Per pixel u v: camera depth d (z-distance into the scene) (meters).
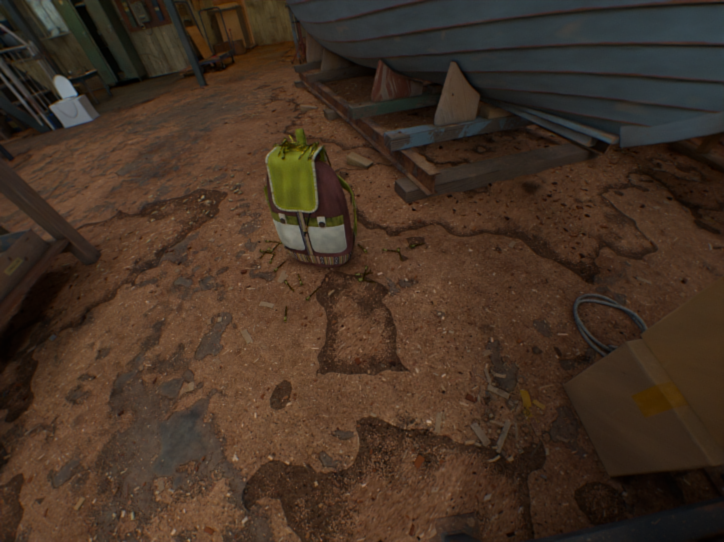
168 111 3.150
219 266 1.161
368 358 0.843
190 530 0.587
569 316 0.877
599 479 0.589
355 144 1.840
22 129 3.661
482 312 0.915
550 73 0.874
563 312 0.889
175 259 1.221
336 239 0.956
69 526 0.594
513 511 0.567
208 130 2.413
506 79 1.028
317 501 0.617
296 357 0.863
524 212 1.217
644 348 0.509
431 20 0.990
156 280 1.143
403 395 0.764
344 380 0.805
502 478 0.612
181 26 3.316
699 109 0.647
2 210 1.848
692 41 0.556
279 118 2.406
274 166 0.788
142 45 5.124
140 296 1.089
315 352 0.869
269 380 0.820
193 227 1.375
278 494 0.630
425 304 0.953
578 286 0.952
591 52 0.727
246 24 6.715
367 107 1.624
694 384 0.422
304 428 0.726
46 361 0.916
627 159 1.521
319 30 1.774
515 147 1.653
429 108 2.227
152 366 0.875
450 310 0.930
